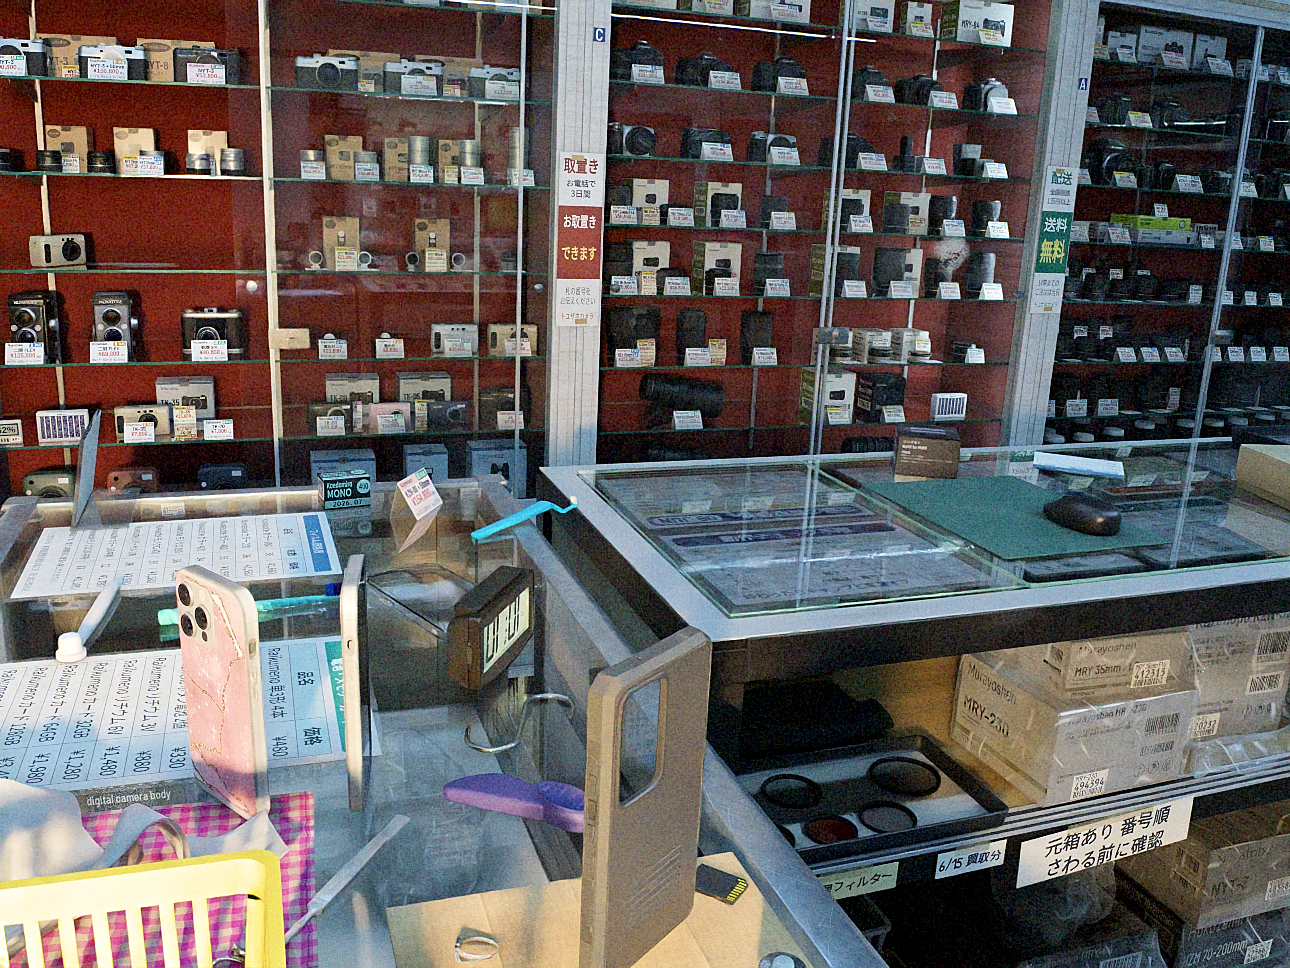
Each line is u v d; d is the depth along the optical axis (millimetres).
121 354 2351
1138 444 1800
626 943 530
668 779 531
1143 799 1215
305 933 560
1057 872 1176
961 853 1118
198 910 481
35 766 699
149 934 552
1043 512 1355
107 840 627
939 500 1387
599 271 2583
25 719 758
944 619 1027
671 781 534
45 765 701
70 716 766
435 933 563
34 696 791
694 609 1016
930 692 1458
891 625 1008
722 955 556
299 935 559
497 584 869
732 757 988
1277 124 3299
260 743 635
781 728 1290
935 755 1267
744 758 1270
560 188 2499
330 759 730
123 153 2424
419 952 548
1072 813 1181
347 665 634
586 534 1273
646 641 1123
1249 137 3281
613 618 1227
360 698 655
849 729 1310
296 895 590
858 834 1117
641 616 1099
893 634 1011
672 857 552
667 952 557
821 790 1190
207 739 665
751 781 1210
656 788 521
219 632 630
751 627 980
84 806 1080
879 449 3146
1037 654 1231
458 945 543
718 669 957
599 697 478
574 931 570
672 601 1033
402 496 1268
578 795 679
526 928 570
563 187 2501
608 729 482
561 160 2483
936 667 1536
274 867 479
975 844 1125
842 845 1075
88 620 907
